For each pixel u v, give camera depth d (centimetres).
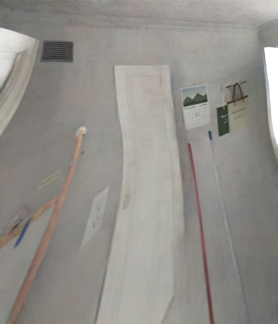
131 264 72.6
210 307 88.2
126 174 76.1
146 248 75.3
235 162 127.4
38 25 92.2
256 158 140.1
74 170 75.3
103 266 79.4
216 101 142.1
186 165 106.8
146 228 76.2
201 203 103.8
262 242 118.9
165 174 85.4
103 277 79.2
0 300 70.3
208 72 148.6
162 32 140.3
